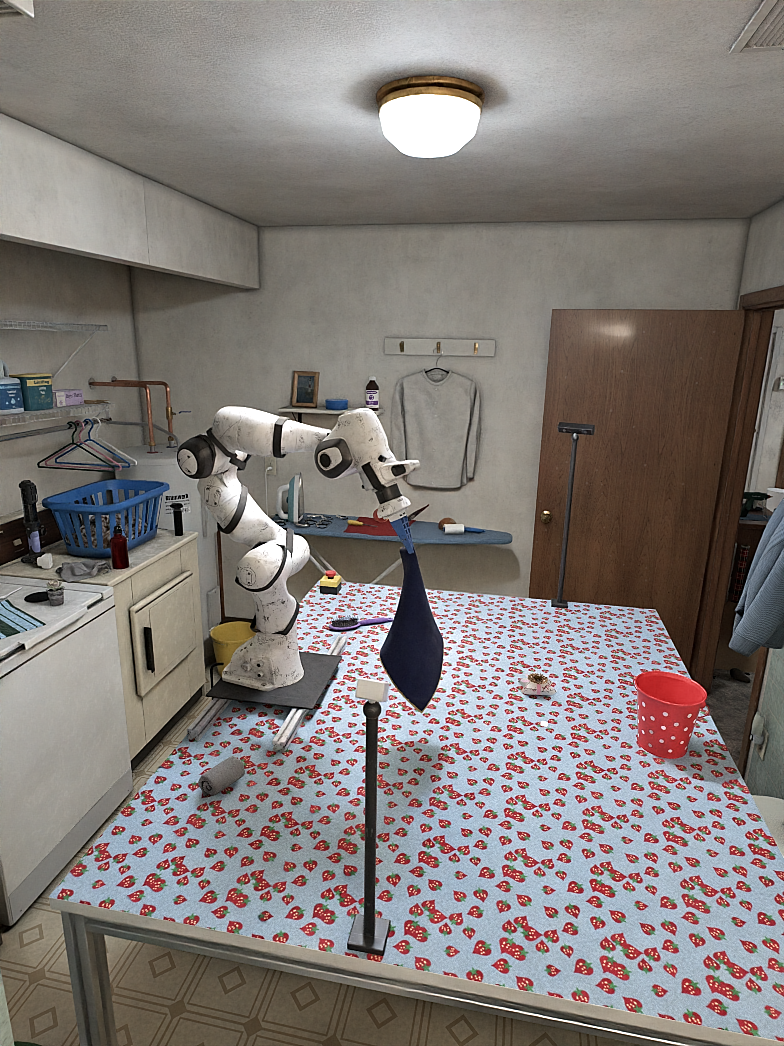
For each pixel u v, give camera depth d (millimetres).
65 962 1976
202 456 1592
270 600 1679
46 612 2225
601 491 3381
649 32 1277
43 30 1315
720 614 3431
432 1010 1854
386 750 1544
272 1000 1873
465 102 1550
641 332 3142
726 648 3818
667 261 3186
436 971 1003
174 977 1935
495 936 1064
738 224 3086
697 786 1437
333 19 1248
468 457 3579
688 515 3302
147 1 1194
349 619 2269
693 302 3210
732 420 3176
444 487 3654
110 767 2534
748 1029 926
